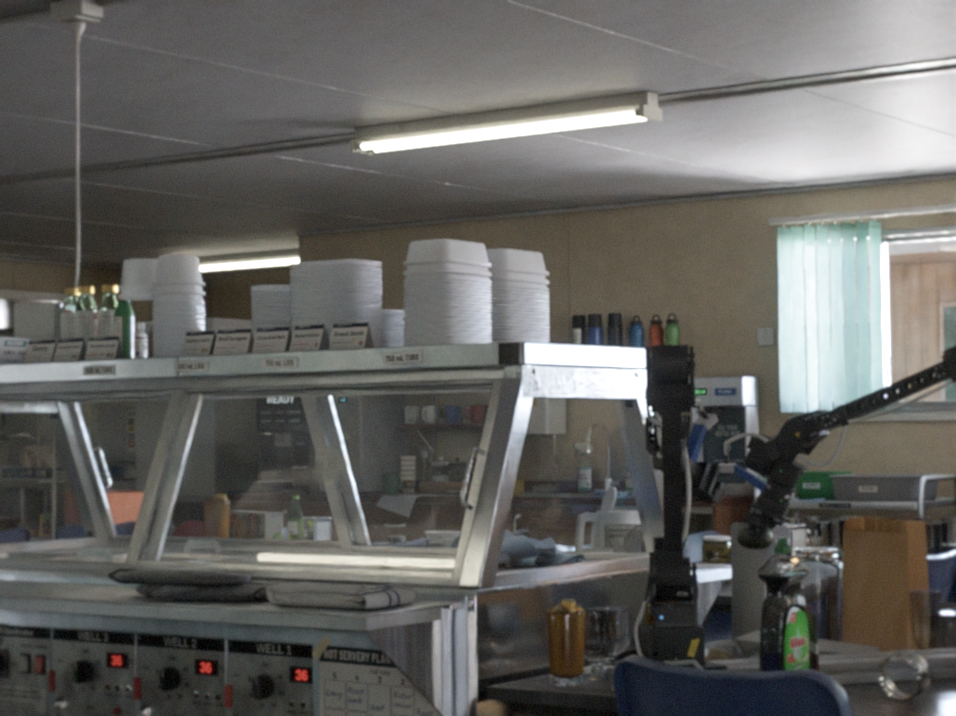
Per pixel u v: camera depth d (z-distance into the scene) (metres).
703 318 9.575
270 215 10.206
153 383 4.312
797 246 9.210
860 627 3.953
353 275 4.152
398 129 7.171
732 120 7.250
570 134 7.541
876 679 3.525
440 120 7.078
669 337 9.516
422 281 3.981
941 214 8.887
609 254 9.891
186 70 6.114
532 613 3.744
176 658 4.069
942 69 6.195
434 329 3.957
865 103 6.905
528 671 3.727
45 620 4.243
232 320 11.129
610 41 5.740
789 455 3.921
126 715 4.148
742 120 7.253
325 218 10.383
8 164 8.162
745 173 8.768
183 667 4.057
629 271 9.822
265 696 3.905
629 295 9.818
